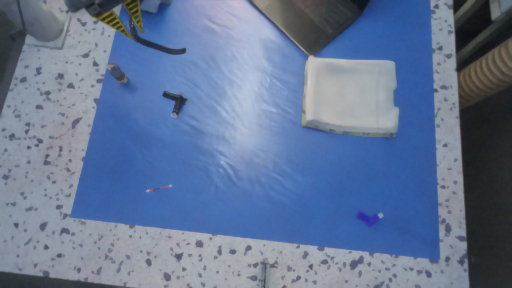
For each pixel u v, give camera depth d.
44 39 0.957
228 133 0.905
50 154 0.895
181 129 0.909
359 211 0.836
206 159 0.886
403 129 0.903
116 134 0.907
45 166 0.886
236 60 0.962
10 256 0.826
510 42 0.852
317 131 0.904
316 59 0.917
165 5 1.014
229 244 0.829
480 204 1.172
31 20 0.877
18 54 0.978
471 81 0.978
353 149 0.889
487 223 1.129
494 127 1.135
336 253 0.821
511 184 1.038
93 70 0.959
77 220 0.848
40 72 0.959
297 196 0.858
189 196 0.861
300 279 0.806
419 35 0.978
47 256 0.826
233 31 0.988
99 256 0.824
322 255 0.820
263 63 0.959
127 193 0.864
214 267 0.815
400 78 0.943
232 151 0.891
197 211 0.850
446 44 0.970
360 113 0.898
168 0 0.988
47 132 0.911
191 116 0.918
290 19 0.982
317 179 0.869
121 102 0.931
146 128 0.911
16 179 0.877
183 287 0.804
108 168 0.882
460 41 1.934
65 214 0.852
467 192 1.249
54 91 0.943
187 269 0.814
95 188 0.868
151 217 0.847
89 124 0.916
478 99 1.019
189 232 0.838
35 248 0.831
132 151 0.894
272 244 0.828
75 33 0.992
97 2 0.408
